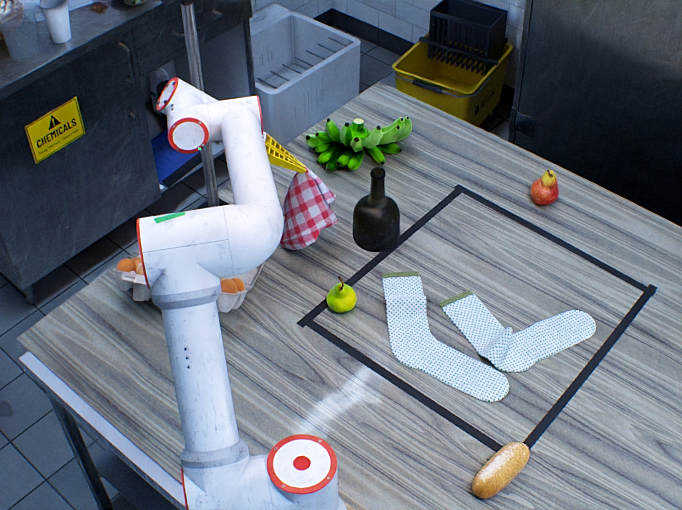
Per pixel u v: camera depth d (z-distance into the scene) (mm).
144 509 2250
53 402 2078
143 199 3191
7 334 2972
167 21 2860
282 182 2303
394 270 2076
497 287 2035
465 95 3362
